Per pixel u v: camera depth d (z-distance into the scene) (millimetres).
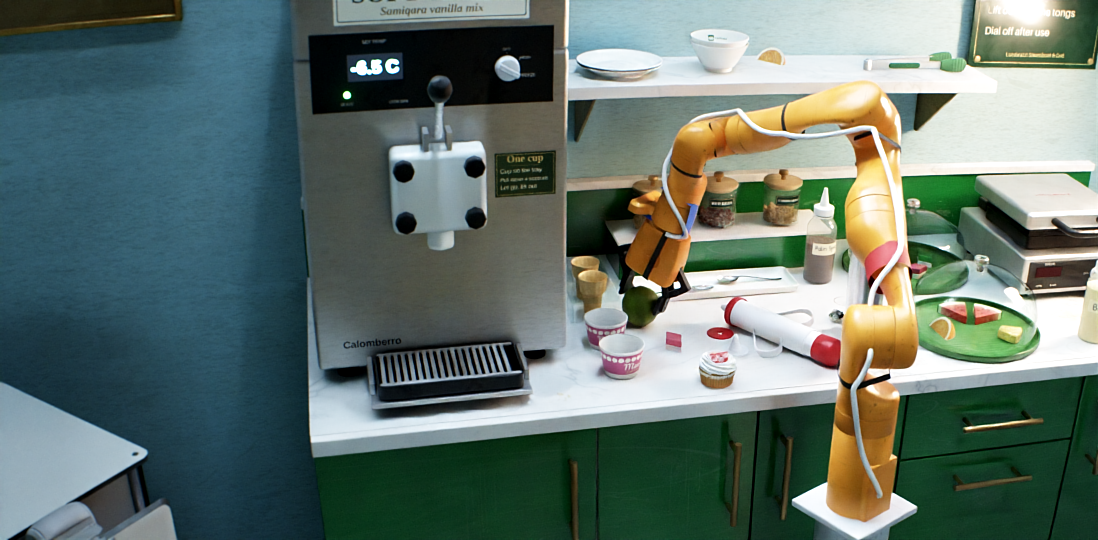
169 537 1799
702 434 2164
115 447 1834
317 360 2129
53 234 2214
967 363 2316
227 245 2358
